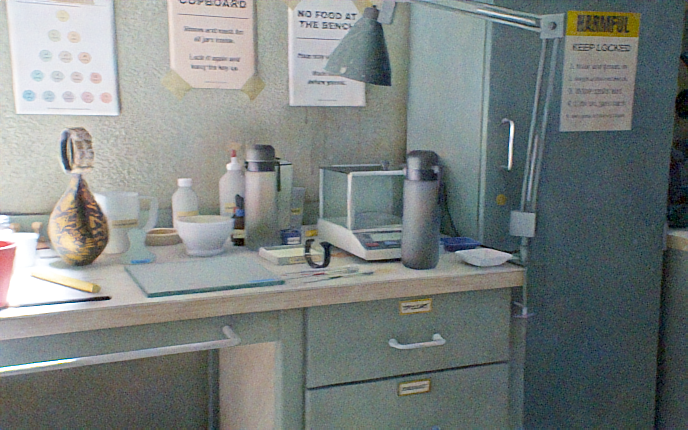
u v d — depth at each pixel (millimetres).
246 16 1900
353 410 1432
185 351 1223
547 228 1858
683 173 2073
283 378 1383
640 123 1920
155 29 1823
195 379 1981
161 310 1234
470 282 1459
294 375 1391
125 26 1796
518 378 1591
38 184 1771
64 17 1745
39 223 1727
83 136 1448
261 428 1593
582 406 1976
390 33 2058
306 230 1935
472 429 1544
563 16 1437
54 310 1177
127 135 1830
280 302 1312
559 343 1920
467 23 1805
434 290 1430
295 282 1362
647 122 1927
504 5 1723
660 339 2091
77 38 1761
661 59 1915
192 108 1880
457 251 1554
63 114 1771
